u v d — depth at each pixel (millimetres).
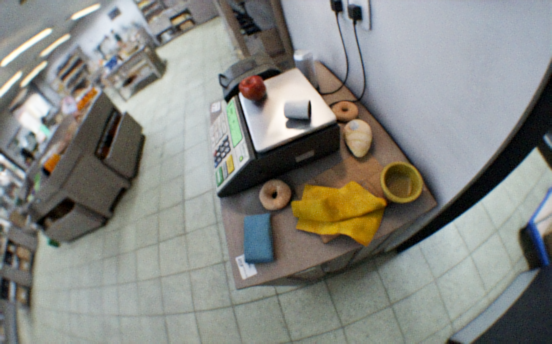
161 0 4433
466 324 572
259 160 496
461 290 699
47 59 3719
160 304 1202
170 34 5160
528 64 90
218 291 1168
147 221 1667
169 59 4106
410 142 462
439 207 407
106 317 1214
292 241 471
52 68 4283
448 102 279
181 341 1013
